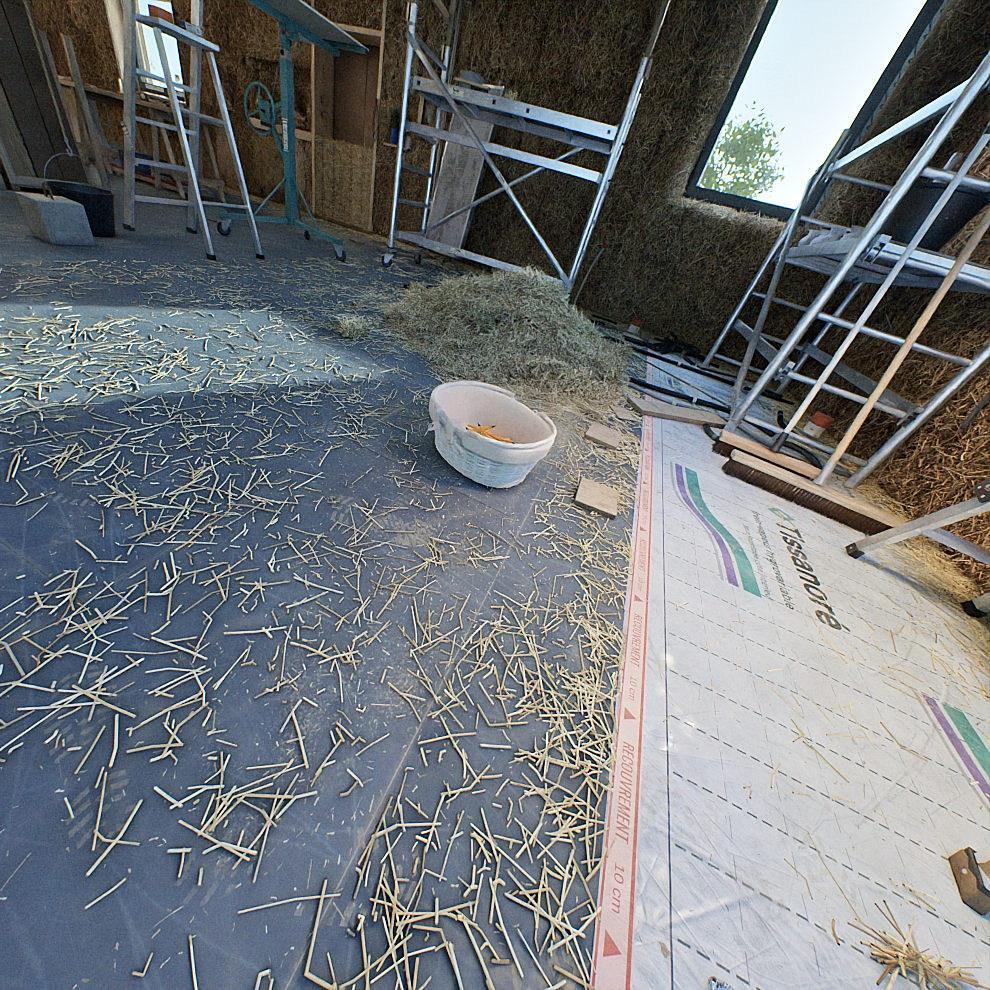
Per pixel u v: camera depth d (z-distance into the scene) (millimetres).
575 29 3303
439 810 510
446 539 925
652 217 3530
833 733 744
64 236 1961
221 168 5569
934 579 1329
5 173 2612
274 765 503
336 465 1048
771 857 552
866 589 1183
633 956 440
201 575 697
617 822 544
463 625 749
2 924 355
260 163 5250
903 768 718
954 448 1603
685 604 939
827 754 705
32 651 538
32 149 2790
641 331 3971
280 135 4991
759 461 1569
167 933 376
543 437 1165
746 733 702
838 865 564
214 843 435
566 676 709
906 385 1993
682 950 454
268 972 370
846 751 719
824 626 994
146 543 717
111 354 1225
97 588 631
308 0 4143
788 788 639
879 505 1765
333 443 1126
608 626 830
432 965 402
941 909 548
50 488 764
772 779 641
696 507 1336
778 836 577
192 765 485
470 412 1332
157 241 2454
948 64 2342
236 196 5309
